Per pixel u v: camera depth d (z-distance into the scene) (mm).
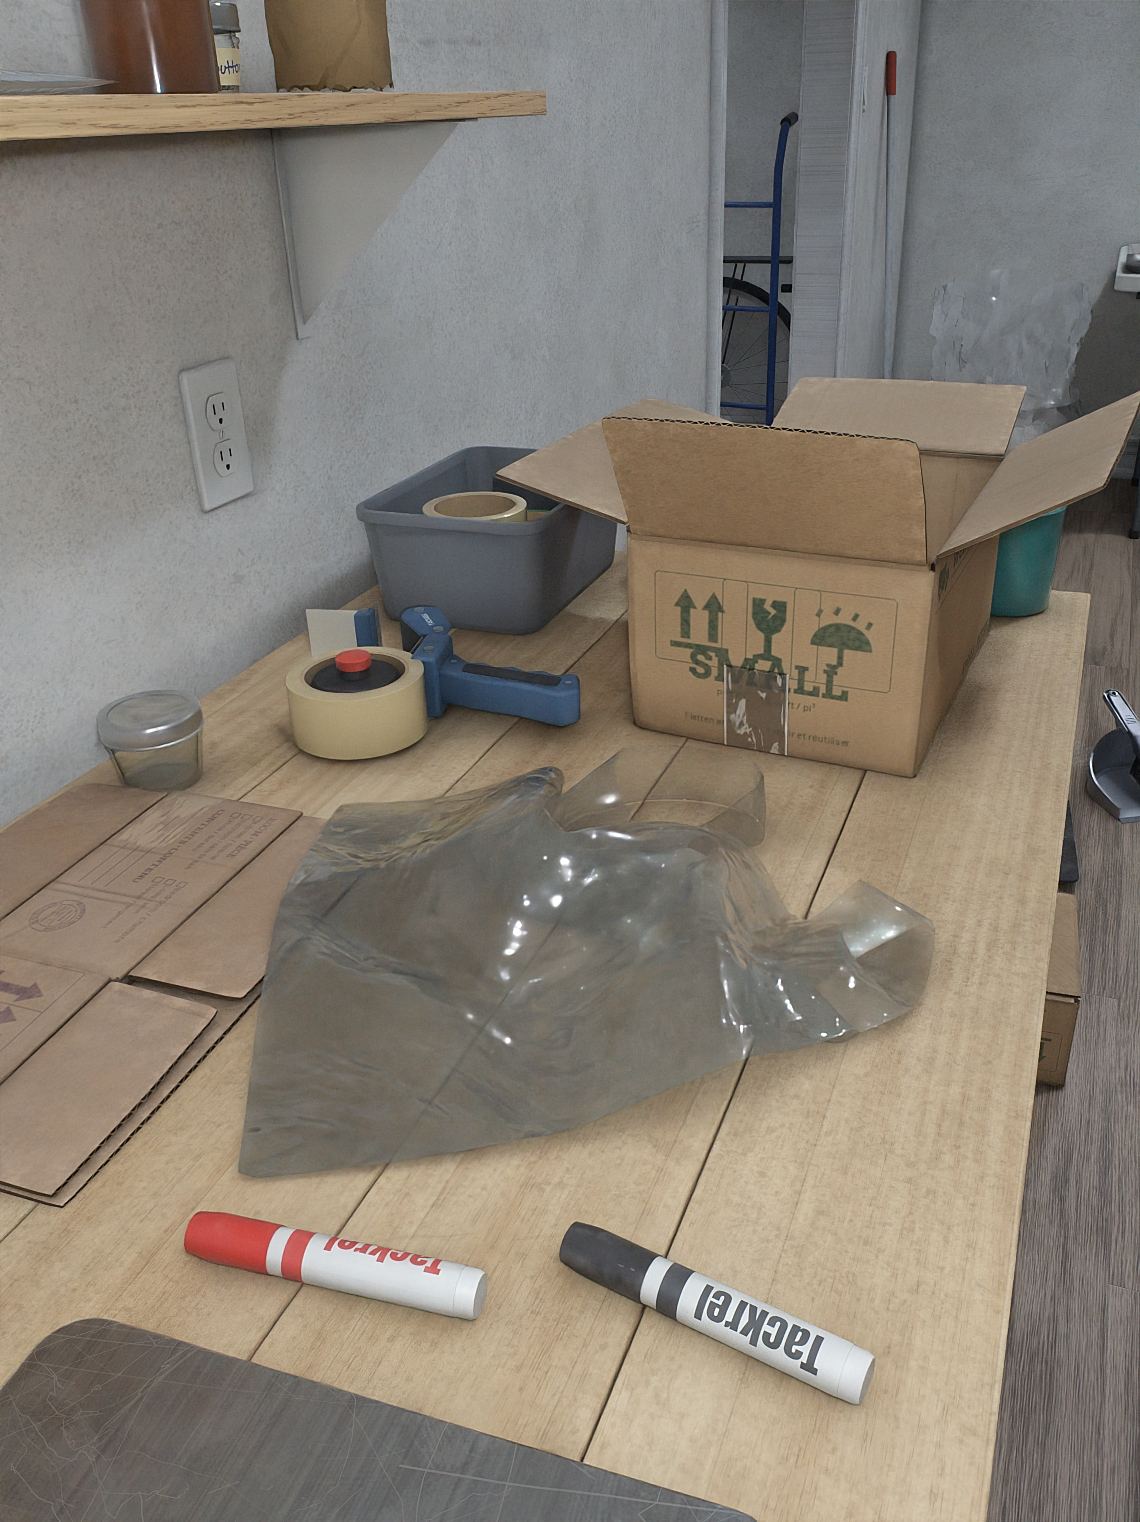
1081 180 4010
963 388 1131
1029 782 878
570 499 915
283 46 914
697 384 2340
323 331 1204
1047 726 954
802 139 3278
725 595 890
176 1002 674
